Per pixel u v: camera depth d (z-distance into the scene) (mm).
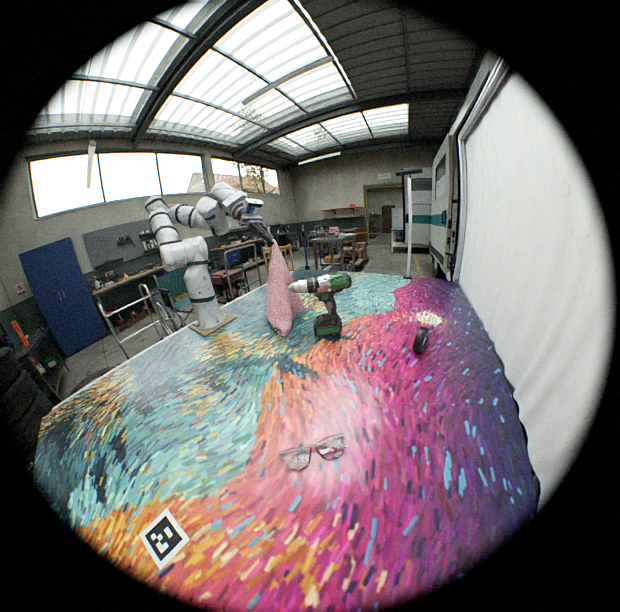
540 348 218
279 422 375
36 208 1271
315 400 422
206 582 87
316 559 129
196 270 726
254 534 167
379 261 4593
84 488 160
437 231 2418
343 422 355
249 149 4372
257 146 4195
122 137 2133
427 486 193
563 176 115
